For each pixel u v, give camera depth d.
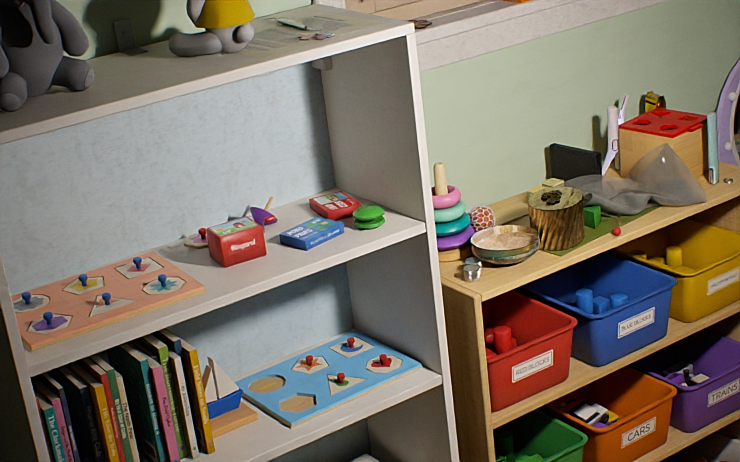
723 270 2.704
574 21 2.733
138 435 2.194
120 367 2.163
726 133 3.055
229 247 2.148
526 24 2.660
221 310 2.397
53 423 2.009
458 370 2.419
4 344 1.886
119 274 2.153
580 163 2.708
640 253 2.798
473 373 2.379
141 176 2.236
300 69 2.365
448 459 2.432
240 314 2.423
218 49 2.035
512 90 2.703
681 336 2.671
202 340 2.389
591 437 2.642
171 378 2.134
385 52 2.191
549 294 2.798
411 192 2.257
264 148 2.363
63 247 2.185
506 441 2.724
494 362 2.396
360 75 2.280
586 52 2.797
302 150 2.411
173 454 2.138
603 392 2.913
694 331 2.692
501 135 2.717
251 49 2.071
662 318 2.627
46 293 2.111
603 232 2.506
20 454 2.017
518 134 2.743
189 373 2.148
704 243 2.880
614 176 2.793
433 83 2.580
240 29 2.015
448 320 2.395
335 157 2.442
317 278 2.504
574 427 2.679
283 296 2.469
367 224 2.239
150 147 2.232
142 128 2.214
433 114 2.600
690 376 2.981
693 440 2.781
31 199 2.132
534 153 2.783
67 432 2.038
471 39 2.587
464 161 2.677
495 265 2.420
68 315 2.020
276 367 2.437
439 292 2.303
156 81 1.945
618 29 2.834
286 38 2.117
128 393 2.170
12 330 1.856
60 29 1.910
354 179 2.408
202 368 2.404
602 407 2.773
